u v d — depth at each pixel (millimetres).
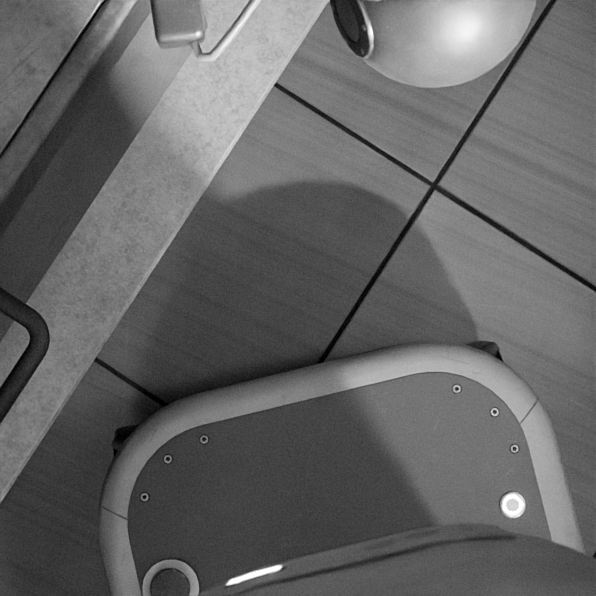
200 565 1217
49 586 1462
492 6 463
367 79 1503
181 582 1207
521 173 1492
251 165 1497
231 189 1495
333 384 1230
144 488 1223
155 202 1238
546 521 1217
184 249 1490
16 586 1463
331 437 1225
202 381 1478
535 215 1488
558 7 1506
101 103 697
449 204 1490
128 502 1223
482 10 462
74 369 1227
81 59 589
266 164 1497
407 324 1480
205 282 1487
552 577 269
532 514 1217
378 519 1219
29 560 1465
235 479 1223
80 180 745
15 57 590
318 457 1224
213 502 1222
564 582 265
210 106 1245
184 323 1484
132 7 593
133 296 1239
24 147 586
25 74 589
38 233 731
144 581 1215
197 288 1486
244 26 1251
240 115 1244
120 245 1236
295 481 1222
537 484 1219
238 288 1486
